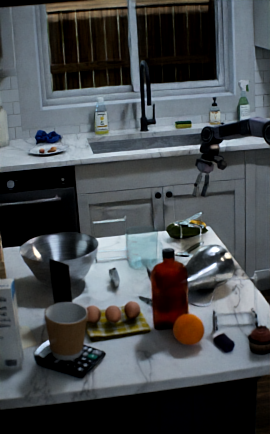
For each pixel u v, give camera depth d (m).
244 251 3.858
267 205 3.797
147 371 1.592
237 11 4.016
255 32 4.040
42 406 1.873
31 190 3.552
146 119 4.037
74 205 3.605
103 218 3.673
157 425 1.952
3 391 1.537
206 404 1.955
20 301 1.981
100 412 1.908
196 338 1.664
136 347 1.701
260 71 4.151
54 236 2.175
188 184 3.676
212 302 1.911
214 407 1.963
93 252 2.014
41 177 3.526
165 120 4.162
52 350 1.615
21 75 3.947
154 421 1.946
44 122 4.060
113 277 2.035
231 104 4.201
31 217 3.589
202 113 4.192
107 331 1.770
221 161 2.250
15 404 1.518
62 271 1.796
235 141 3.701
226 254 1.957
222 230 3.803
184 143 4.078
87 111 4.079
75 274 2.008
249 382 1.852
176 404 1.938
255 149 3.670
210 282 1.939
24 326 1.827
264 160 3.707
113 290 2.021
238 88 4.174
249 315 1.825
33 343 1.737
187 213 3.738
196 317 1.679
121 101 4.141
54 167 3.565
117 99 4.190
